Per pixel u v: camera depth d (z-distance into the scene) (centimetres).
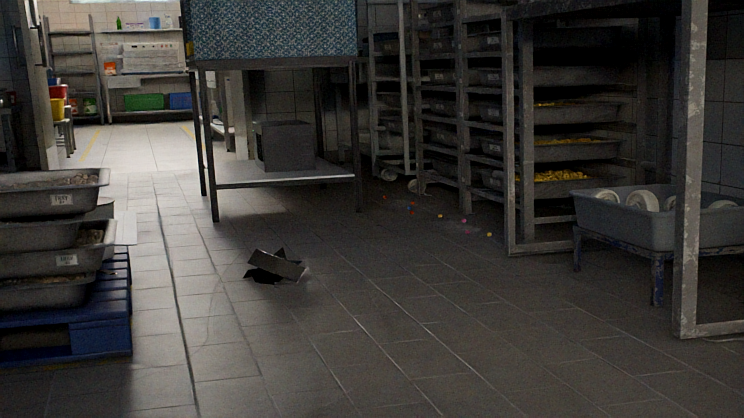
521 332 237.5
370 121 554.3
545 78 355.0
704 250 256.0
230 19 402.5
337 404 191.3
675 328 226.3
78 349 224.9
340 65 420.6
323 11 410.7
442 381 203.0
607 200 273.7
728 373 201.9
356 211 439.5
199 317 262.8
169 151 811.6
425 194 488.7
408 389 198.7
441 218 415.1
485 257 329.5
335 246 358.9
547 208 432.9
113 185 578.8
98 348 226.0
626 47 360.8
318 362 218.9
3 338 247.9
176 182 583.2
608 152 368.4
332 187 533.8
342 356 222.8
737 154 310.9
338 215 433.2
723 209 253.3
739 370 203.6
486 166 433.0
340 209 451.0
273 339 238.7
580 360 214.3
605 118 365.9
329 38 414.1
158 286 302.0
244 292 290.0
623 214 266.3
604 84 363.5
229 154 763.4
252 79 635.3
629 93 374.1
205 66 407.5
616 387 195.6
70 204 228.2
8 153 551.0
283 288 293.5
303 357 223.0
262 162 459.4
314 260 334.4
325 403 192.1
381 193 502.1
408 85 652.8
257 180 424.5
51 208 227.5
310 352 226.7
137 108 1306.9
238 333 245.2
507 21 310.2
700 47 207.9
